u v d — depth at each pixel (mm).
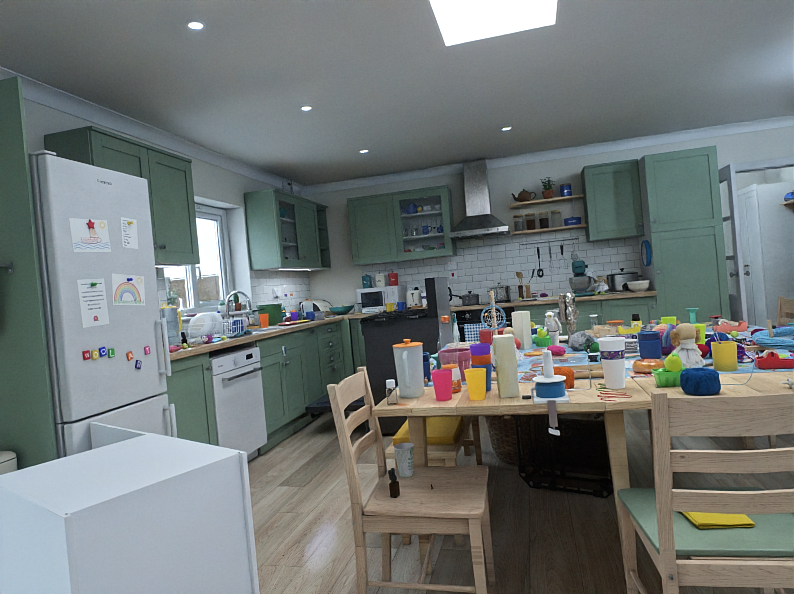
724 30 2998
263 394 3911
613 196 5175
